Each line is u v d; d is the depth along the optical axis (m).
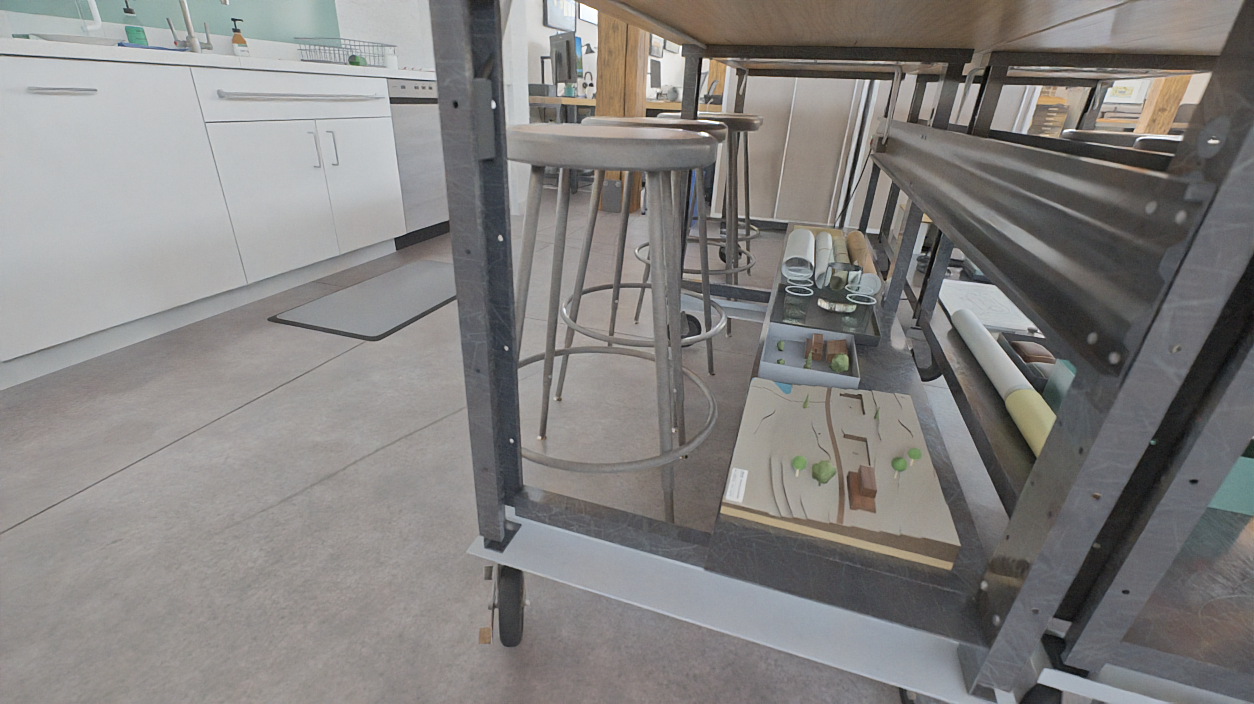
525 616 0.899
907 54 1.329
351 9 2.972
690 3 0.845
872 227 3.348
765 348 1.305
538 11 5.320
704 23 1.062
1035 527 0.554
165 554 0.986
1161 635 0.625
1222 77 0.405
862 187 3.278
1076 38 1.043
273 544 1.017
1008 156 0.795
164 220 1.703
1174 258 0.412
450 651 0.838
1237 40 0.397
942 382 1.729
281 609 0.893
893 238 2.463
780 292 1.690
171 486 1.150
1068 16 0.814
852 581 0.679
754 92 3.260
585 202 4.353
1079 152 0.914
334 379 1.593
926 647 0.697
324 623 0.873
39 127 1.390
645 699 0.783
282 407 1.446
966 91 1.840
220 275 1.901
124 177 1.583
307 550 1.008
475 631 0.871
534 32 5.315
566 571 0.785
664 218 0.998
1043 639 0.710
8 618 0.859
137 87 1.576
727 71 3.255
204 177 1.795
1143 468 0.603
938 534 0.701
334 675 0.797
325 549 1.011
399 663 0.817
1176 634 0.627
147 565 0.962
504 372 0.756
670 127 1.157
